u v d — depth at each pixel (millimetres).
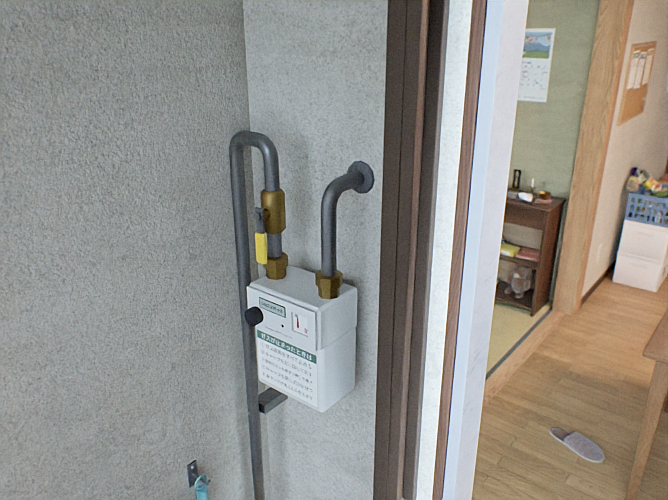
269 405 1287
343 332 1042
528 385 2986
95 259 948
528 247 3838
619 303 3832
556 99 3467
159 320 1082
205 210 1107
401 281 866
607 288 4043
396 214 835
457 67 836
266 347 1099
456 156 879
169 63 970
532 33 3438
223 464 1328
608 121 3229
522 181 3753
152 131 975
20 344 883
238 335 1264
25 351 891
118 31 887
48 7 800
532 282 3900
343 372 1075
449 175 896
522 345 3345
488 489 2331
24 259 857
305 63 1010
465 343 976
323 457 1318
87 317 962
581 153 3351
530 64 3499
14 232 836
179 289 1103
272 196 1010
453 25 821
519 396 2900
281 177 1133
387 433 984
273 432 1416
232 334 1248
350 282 1099
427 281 911
